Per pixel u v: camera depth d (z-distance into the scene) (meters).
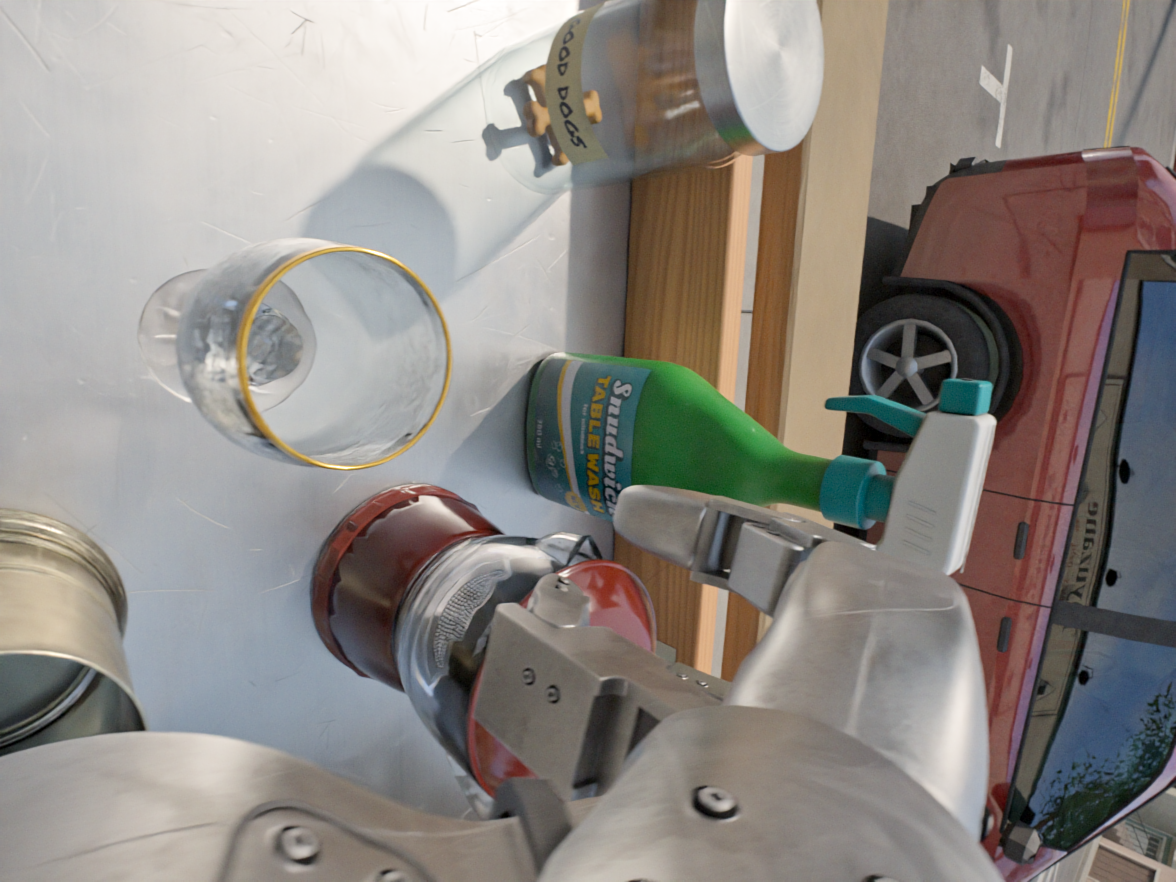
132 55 0.268
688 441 0.355
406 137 0.356
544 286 0.440
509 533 0.454
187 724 0.327
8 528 0.254
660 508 0.204
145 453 0.296
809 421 0.532
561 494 0.433
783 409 0.504
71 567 0.254
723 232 0.426
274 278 0.176
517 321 0.429
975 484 0.269
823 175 0.487
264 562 0.341
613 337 0.493
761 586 0.173
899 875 0.056
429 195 0.372
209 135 0.292
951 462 0.267
